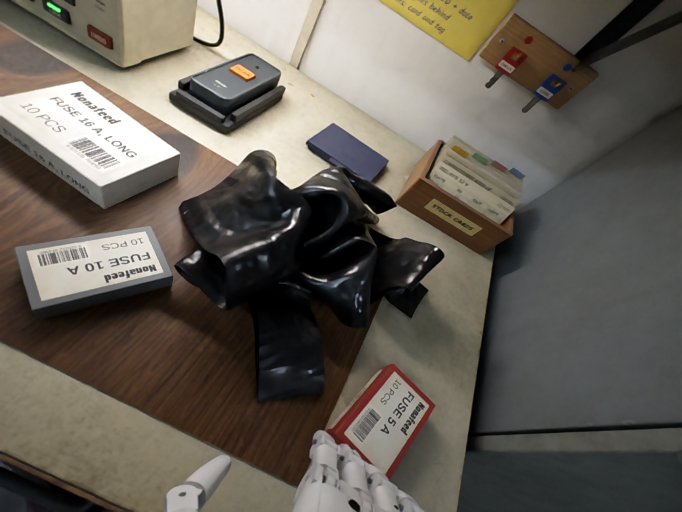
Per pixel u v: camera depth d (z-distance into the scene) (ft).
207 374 0.853
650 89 1.448
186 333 0.886
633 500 0.970
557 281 1.330
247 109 1.380
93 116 1.005
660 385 0.805
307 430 0.876
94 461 0.683
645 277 1.023
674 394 0.771
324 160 1.536
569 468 0.963
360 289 0.975
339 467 0.661
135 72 1.348
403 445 0.889
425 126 1.904
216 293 0.898
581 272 1.254
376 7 1.577
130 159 0.976
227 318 0.952
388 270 1.157
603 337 1.010
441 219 1.549
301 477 0.813
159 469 0.718
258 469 0.790
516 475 1.168
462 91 1.708
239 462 0.782
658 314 0.918
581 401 0.939
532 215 1.822
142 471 0.705
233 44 1.757
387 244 1.321
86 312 0.819
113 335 0.815
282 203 0.887
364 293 0.985
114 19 1.163
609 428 0.852
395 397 0.956
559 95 1.539
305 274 0.993
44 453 0.661
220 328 0.929
